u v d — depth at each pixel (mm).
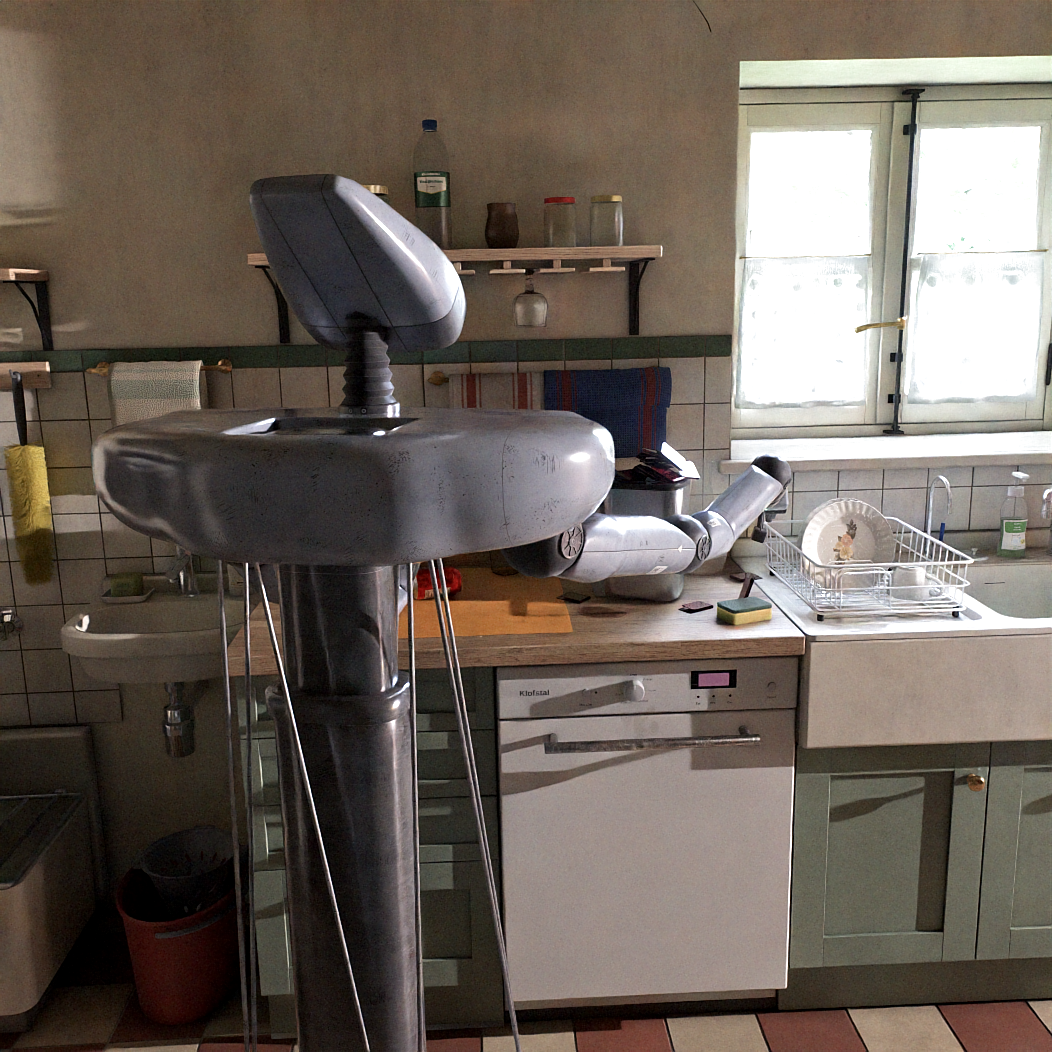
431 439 1117
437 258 1280
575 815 2078
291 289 1309
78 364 2411
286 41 2294
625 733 2045
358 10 2288
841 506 2200
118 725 2614
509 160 2370
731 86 2359
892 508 2582
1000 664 2022
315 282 1281
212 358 2423
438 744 2044
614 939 2142
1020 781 2123
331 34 2295
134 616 2439
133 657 2212
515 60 2325
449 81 2328
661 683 2022
